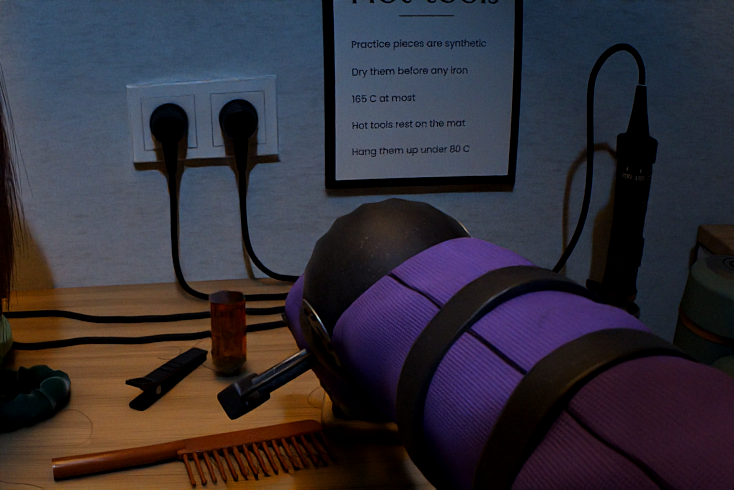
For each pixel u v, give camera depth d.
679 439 0.137
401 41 0.747
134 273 0.902
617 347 0.168
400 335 0.243
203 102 0.797
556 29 0.730
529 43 0.741
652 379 0.156
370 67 0.762
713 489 0.123
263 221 0.860
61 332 0.808
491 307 0.212
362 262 0.294
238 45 0.778
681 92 0.736
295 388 0.666
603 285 0.734
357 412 0.497
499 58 0.741
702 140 0.756
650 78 0.736
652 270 0.834
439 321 0.224
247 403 0.443
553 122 0.775
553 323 0.191
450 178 0.805
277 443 0.592
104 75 0.804
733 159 0.758
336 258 0.302
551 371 0.174
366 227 0.300
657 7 0.699
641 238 0.694
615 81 0.744
